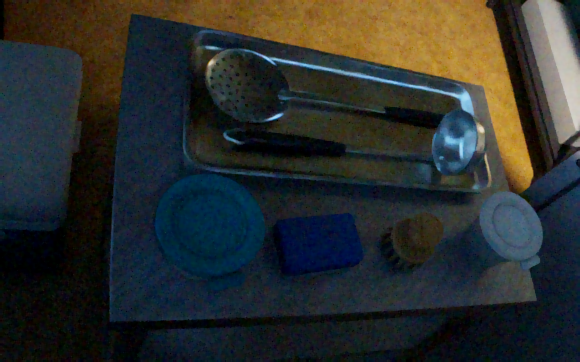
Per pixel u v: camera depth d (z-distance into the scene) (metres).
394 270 0.799
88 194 1.225
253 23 1.757
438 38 2.298
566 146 2.251
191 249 0.576
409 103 0.958
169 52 0.719
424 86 0.990
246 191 0.645
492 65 2.438
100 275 1.171
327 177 0.769
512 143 2.289
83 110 1.294
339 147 0.816
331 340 1.022
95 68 1.357
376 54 2.042
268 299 0.667
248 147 0.735
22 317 1.021
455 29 2.393
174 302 0.594
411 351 1.135
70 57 1.017
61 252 1.063
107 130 1.317
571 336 1.201
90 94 1.322
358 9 2.086
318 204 0.769
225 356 0.890
